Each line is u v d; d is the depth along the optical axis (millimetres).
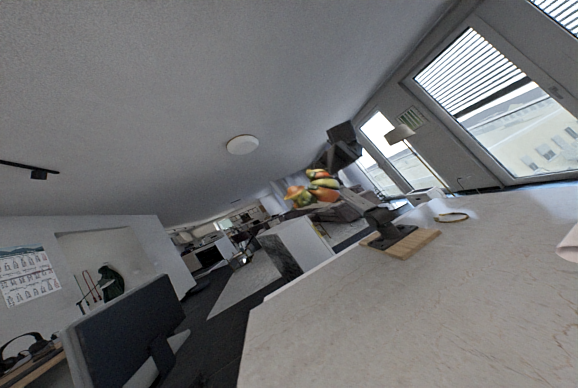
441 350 190
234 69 963
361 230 2167
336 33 1017
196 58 820
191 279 2956
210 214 6424
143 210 2676
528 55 1136
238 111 1331
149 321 723
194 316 1767
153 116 1040
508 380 149
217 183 2949
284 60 1048
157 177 1818
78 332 532
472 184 1730
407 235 460
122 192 1812
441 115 1725
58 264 1475
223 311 1596
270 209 7891
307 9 817
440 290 265
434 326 218
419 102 1805
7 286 1157
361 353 223
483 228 370
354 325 270
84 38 598
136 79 798
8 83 628
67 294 1404
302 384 217
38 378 865
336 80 1483
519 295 211
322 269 505
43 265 1383
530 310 191
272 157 2839
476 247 323
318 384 209
